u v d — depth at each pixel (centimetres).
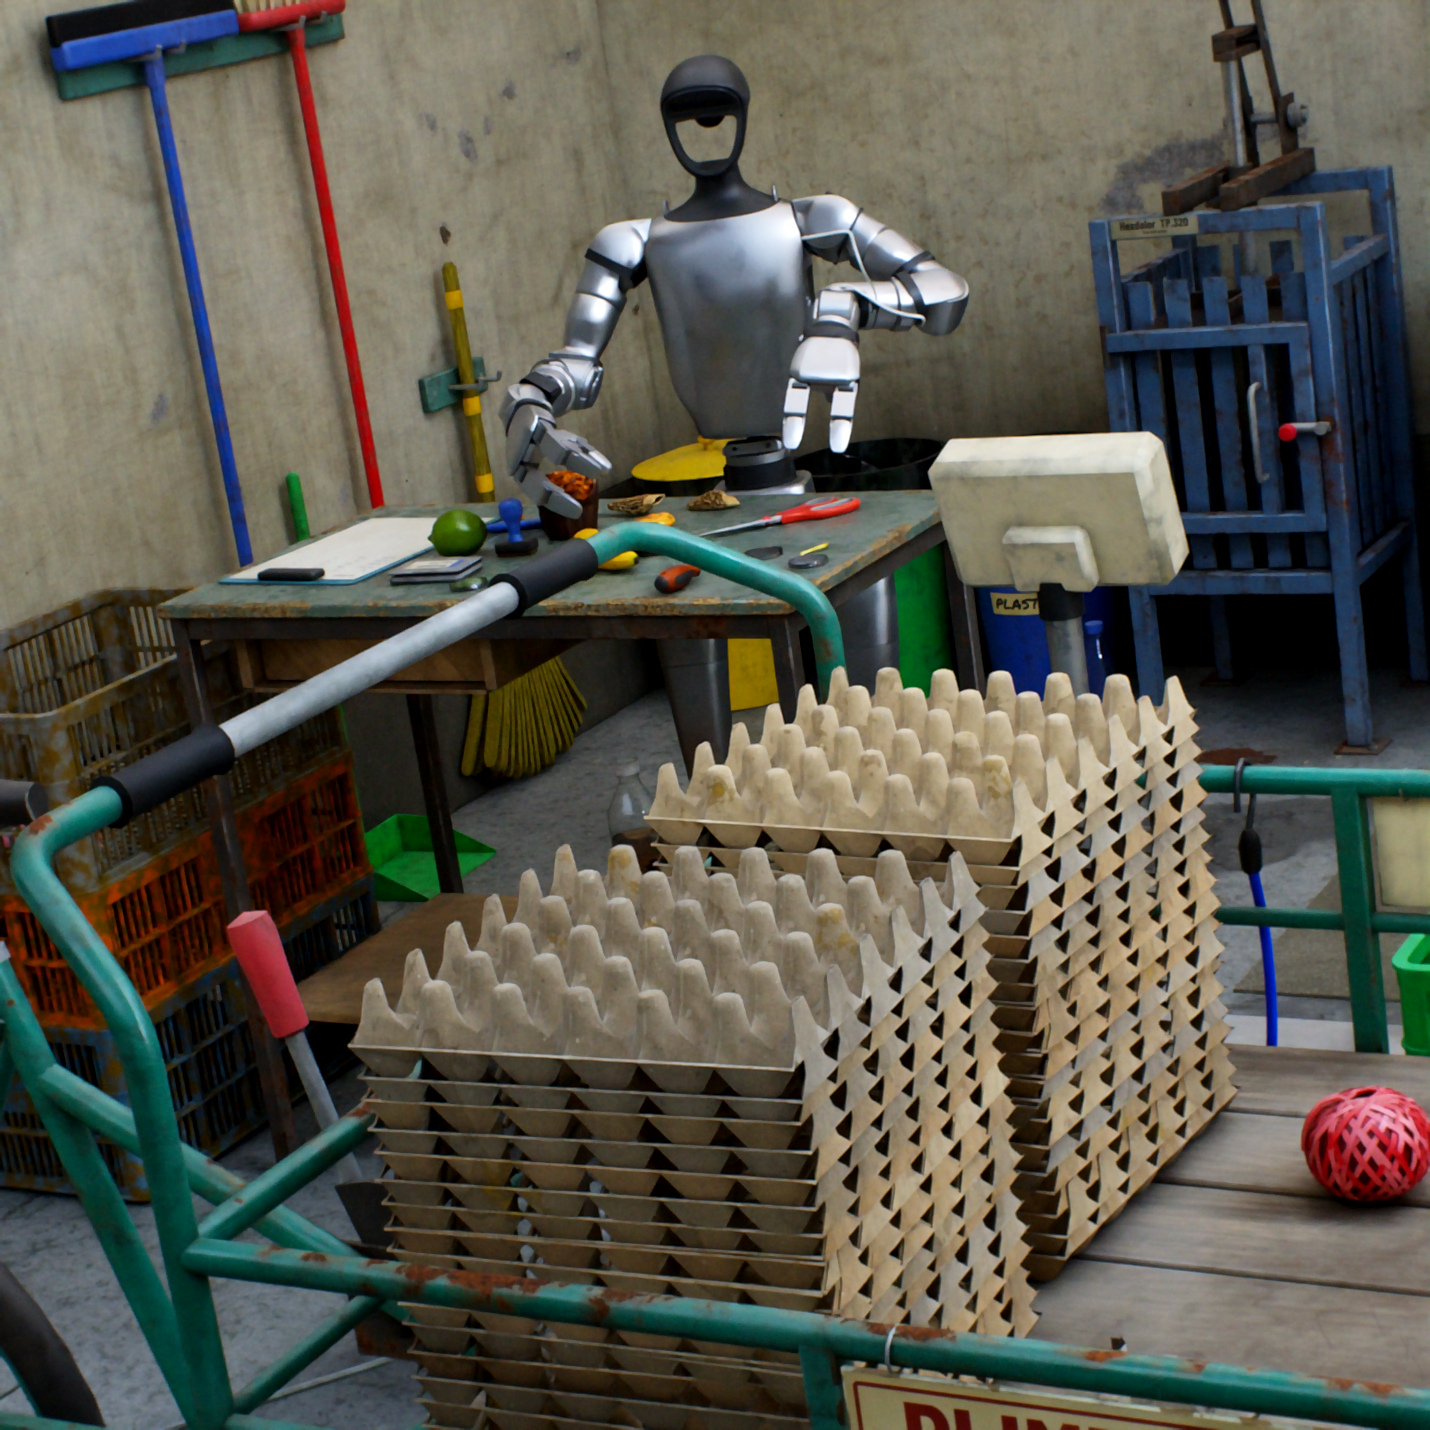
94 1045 397.7
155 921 434.0
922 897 189.9
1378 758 504.8
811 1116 174.6
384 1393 343.2
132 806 199.7
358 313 525.9
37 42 456.6
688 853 202.8
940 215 569.5
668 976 188.3
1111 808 234.1
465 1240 186.4
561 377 390.9
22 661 455.2
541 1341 186.3
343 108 521.6
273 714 213.5
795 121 578.1
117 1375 357.2
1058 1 545.7
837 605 352.3
